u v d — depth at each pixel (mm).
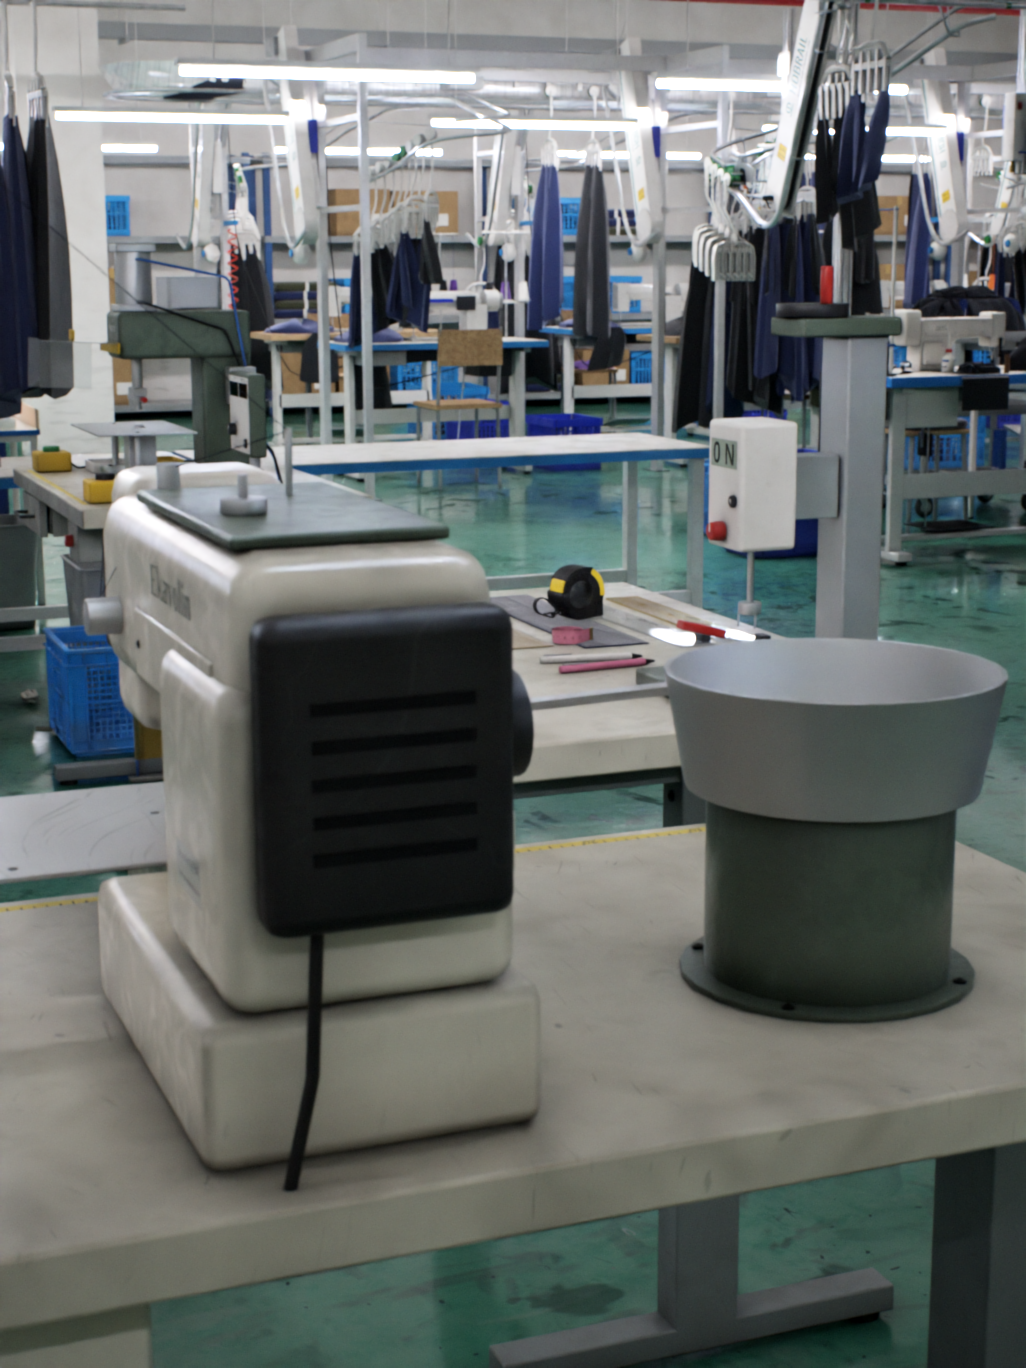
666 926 1552
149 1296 1075
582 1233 2717
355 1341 2450
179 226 16323
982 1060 1293
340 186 16728
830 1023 1356
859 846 1349
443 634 1081
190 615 1168
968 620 7197
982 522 9780
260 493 1319
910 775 1323
